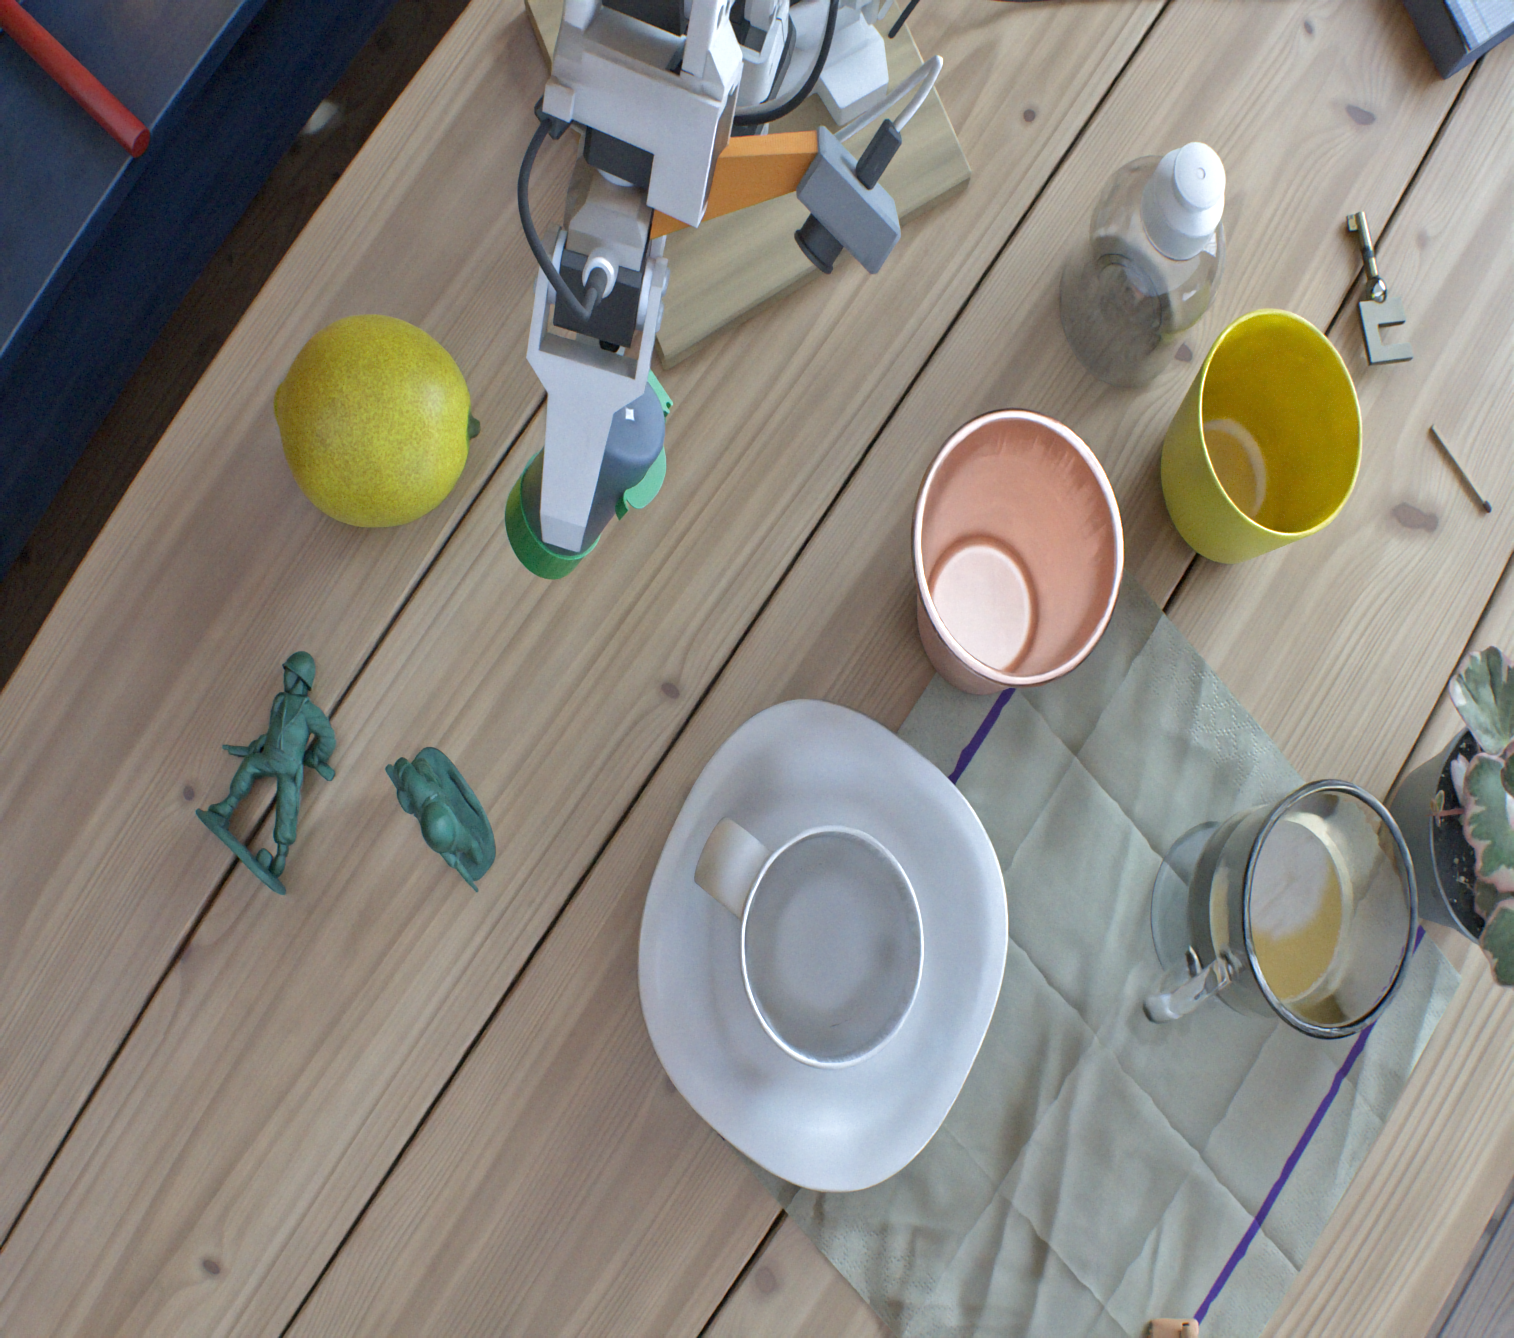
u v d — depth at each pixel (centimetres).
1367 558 64.7
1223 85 67.1
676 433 65.3
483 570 64.6
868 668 64.2
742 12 52.4
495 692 64.1
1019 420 54.2
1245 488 64.7
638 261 45.1
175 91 98.9
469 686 64.1
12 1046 62.4
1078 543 57.4
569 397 47.3
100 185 98.2
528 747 63.8
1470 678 55.4
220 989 62.8
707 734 63.9
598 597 64.5
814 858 61.4
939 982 62.0
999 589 63.9
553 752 63.8
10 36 98.6
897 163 65.1
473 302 65.9
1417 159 66.8
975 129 66.8
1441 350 65.7
